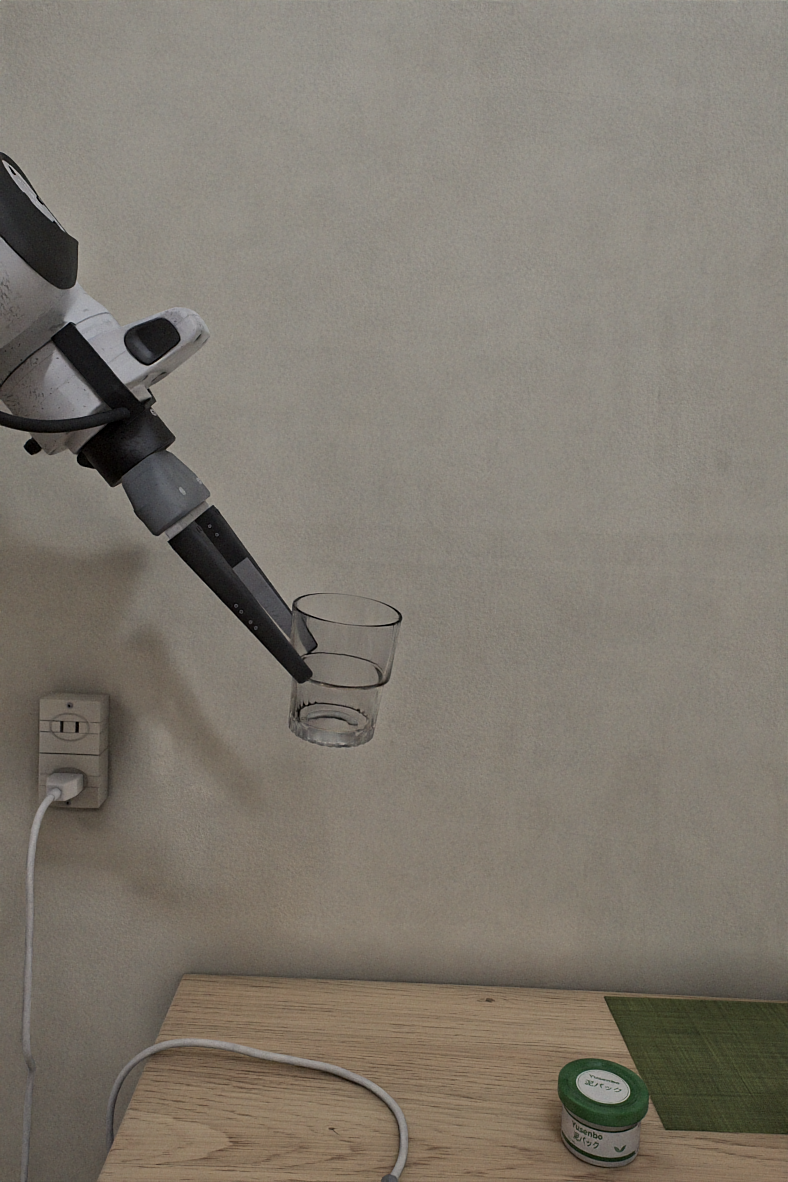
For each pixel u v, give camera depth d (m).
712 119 0.773
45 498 0.801
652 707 0.824
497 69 0.767
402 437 0.798
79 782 0.787
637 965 0.849
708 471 0.803
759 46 0.767
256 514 0.804
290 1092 0.685
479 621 0.815
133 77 0.766
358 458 0.799
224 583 0.591
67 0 0.760
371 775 0.829
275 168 0.774
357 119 0.771
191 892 0.839
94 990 0.847
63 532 0.804
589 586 0.812
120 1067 0.855
